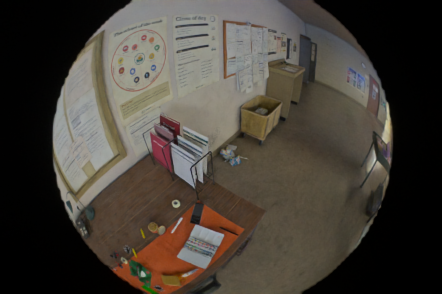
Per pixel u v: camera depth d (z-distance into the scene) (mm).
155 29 916
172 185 1189
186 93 1576
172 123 1119
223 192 1146
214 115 2122
